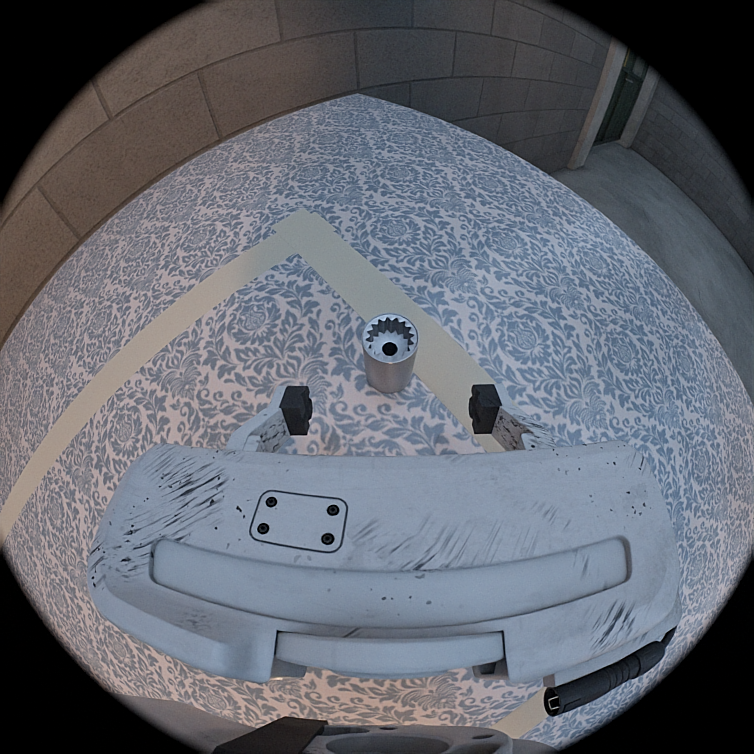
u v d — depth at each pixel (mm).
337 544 72
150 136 367
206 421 192
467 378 200
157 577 60
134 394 200
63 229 349
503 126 1033
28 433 184
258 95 454
